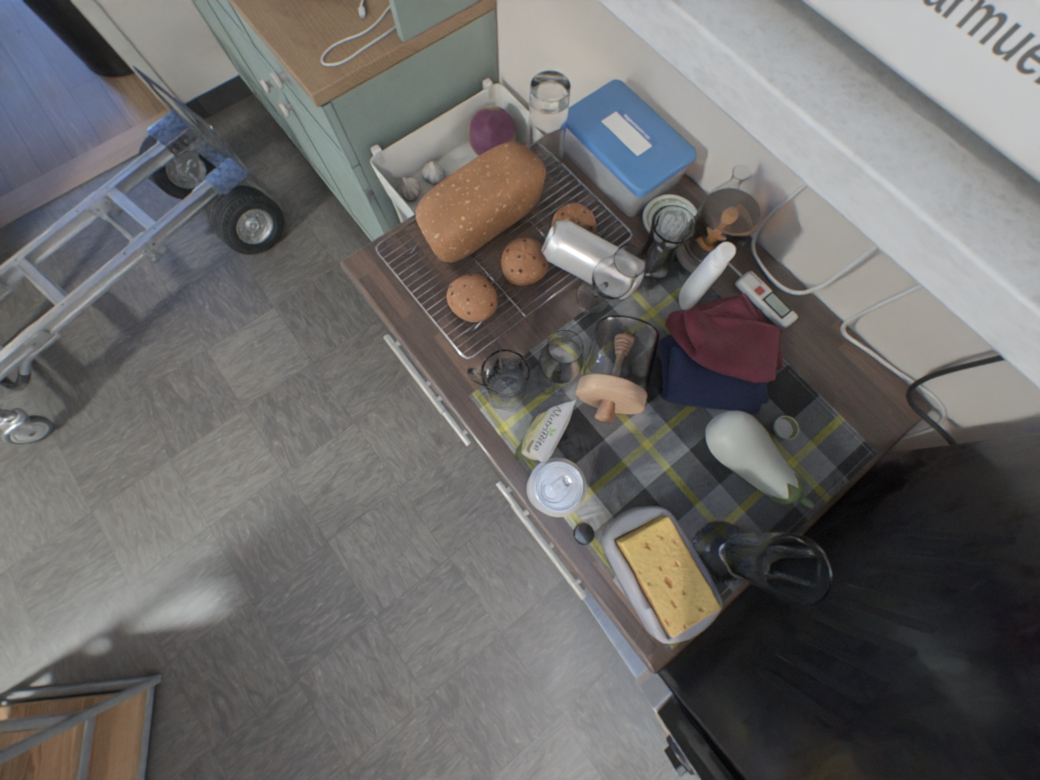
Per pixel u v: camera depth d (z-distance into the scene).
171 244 1.721
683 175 0.739
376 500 1.465
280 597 1.384
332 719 1.296
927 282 0.171
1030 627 0.308
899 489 0.559
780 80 0.175
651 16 0.197
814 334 0.663
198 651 1.342
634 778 1.262
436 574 1.405
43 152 1.834
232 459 1.498
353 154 0.937
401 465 1.496
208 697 1.310
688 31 0.187
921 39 0.146
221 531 1.436
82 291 1.361
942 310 0.547
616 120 0.680
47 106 1.899
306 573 1.403
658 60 0.655
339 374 1.582
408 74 0.870
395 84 0.869
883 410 0.632
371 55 0.807
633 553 0.469
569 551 0.579
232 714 1.298
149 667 1.330
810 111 0.171
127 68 1.920
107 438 1.515
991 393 0.561
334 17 0.831
